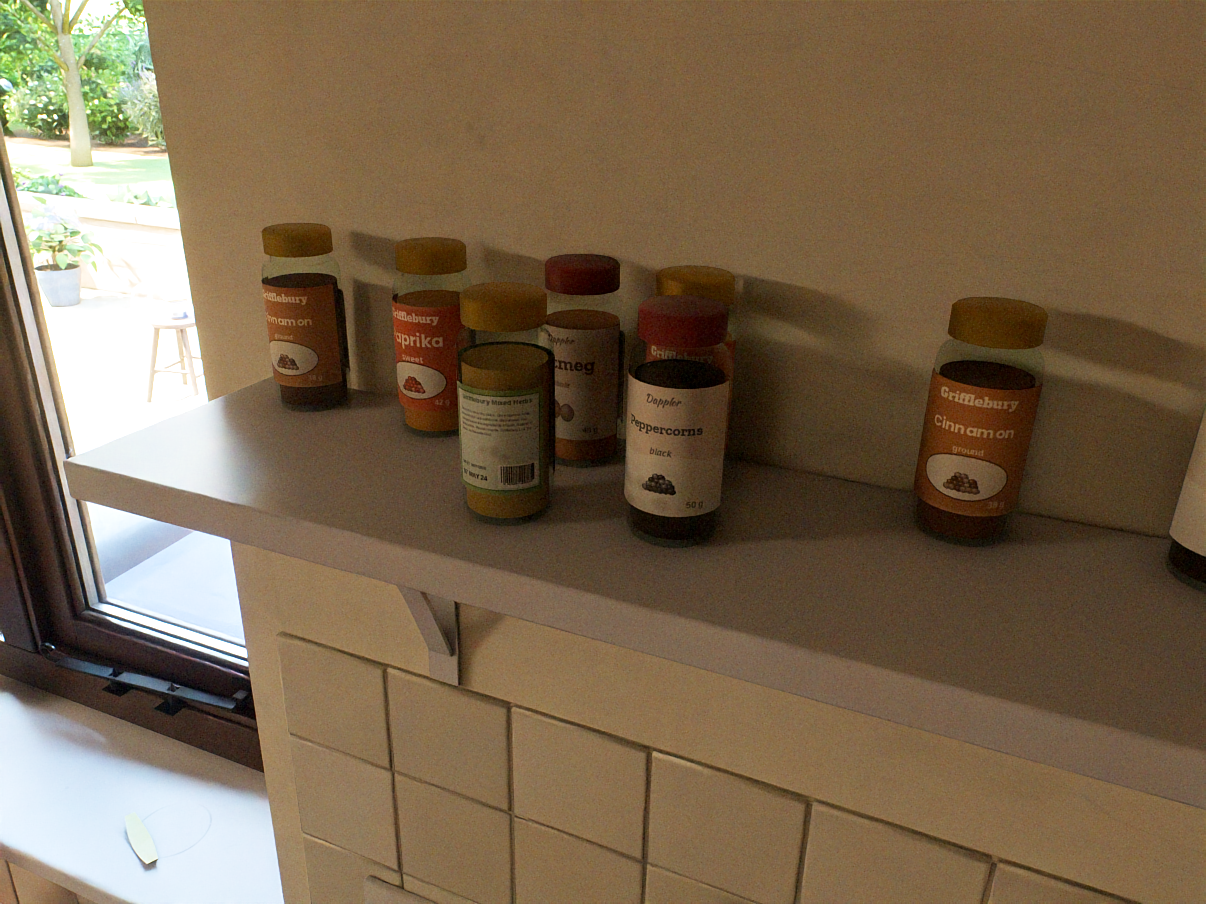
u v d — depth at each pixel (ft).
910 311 1.467
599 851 2.142
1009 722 1.061
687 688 1.907
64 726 3.688
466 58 1.620
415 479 1.560
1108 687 1.082
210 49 1.831
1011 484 1.342
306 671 2.343
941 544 1.387
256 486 1.525
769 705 1.840
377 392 1.965
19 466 3.520
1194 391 1.348
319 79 1.755
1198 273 1.296
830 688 1.141
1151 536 1.441
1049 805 1.670
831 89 1.401
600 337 1.523
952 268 1.420
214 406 1.853
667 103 1.507
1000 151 1.340
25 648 3.830
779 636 1.161
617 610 1.232
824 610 1.217
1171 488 1.405
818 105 1.416
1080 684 1.086
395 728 2.281
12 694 3.862
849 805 1.846
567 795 2.120
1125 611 1.231
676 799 1.990
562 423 1.581
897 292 1.465
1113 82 1.258
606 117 1.556
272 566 2.295
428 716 2.218
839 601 1.238
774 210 1.497
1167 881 1.630
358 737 2.351
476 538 1.377
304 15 1.720
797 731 1.834
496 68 1.604
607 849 2.136
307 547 1.432
